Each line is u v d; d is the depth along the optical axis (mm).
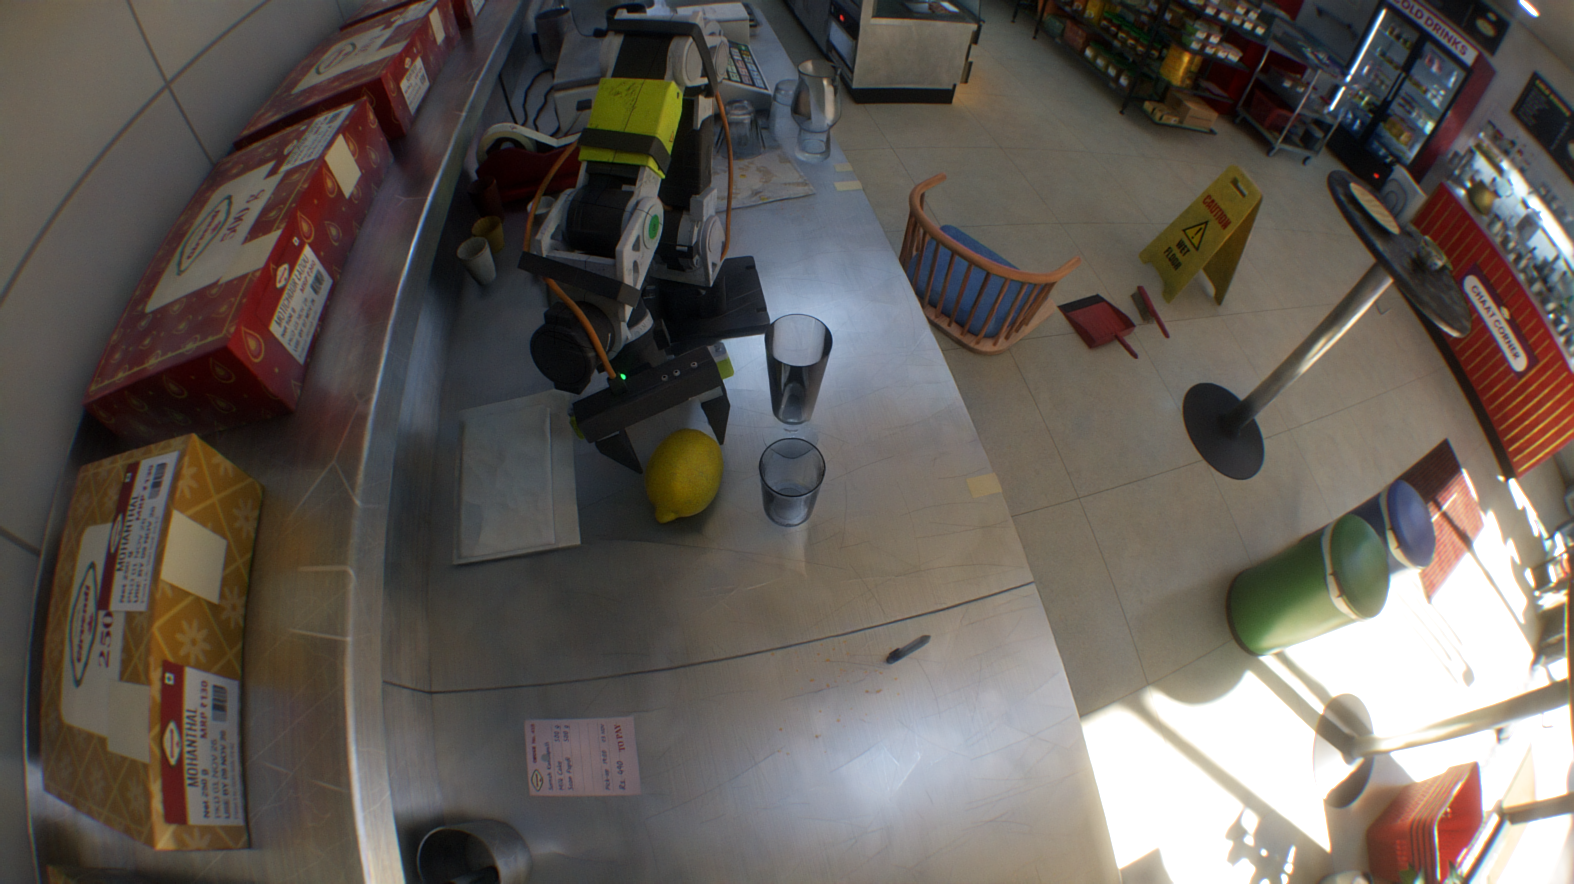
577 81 841
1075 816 425
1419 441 1756
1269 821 1016
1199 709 1228
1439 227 1933
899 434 638
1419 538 969
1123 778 1146
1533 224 1591
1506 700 519
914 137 2514
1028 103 2852
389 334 203
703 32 407
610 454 541
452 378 655
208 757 95
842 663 508
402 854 312
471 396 642
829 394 662
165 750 78
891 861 410
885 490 602
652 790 438
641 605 529
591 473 598
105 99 124
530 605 520
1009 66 3141
